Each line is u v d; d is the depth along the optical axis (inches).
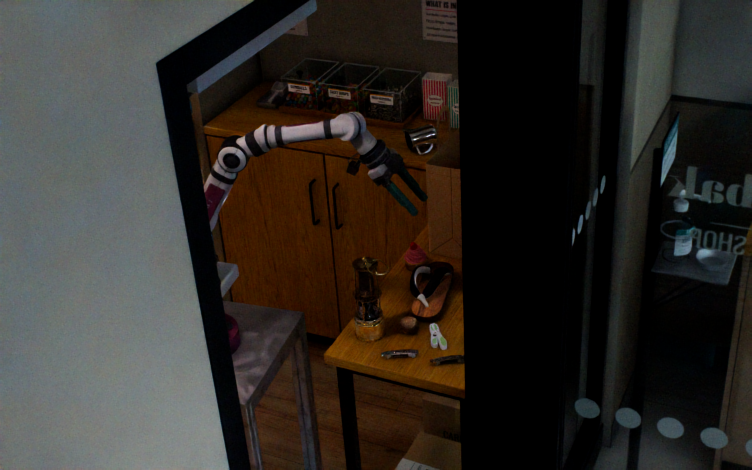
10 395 31.18
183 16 35.66
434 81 138.34
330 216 142.73
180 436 40.23
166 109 35.60
